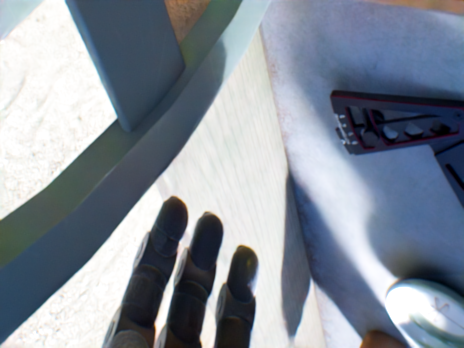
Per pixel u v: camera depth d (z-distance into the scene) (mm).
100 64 89
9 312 75
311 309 530
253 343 412
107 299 360
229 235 351
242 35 122
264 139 377
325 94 337
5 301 74
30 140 285
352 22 285
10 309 75
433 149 284
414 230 354
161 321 423
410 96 278
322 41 311
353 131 313
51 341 320
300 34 321
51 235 80
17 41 269
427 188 320
